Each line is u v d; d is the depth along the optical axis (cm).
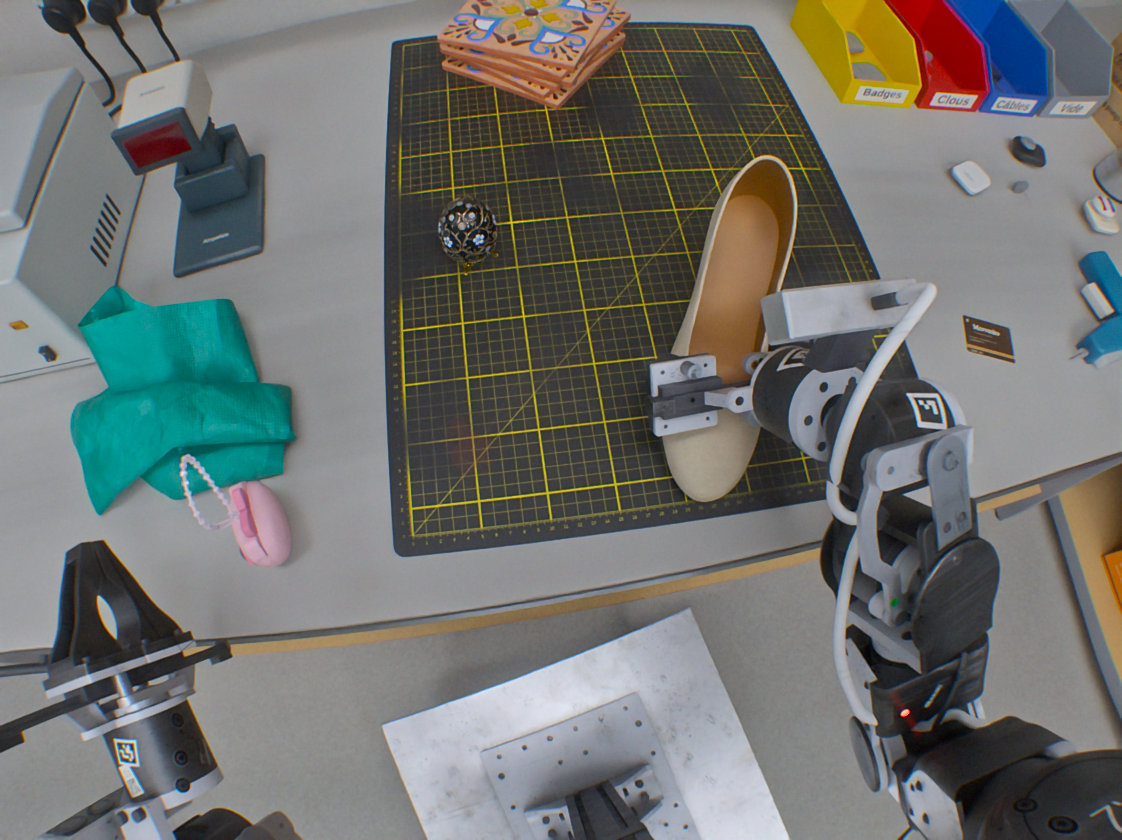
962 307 57.0
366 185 60.1
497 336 53.3
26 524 45.8
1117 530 130.1
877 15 68.7
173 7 64.1
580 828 55.8
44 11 54.7
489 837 74.6
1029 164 66.7
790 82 68.6
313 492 48.3
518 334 53.4
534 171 60.4
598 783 77.1
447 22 71.3
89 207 49.5
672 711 81.9
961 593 28.8
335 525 47.4
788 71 69.5
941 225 61.0
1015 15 68.8
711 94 66.1
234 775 115.2
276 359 52.6
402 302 54.4
